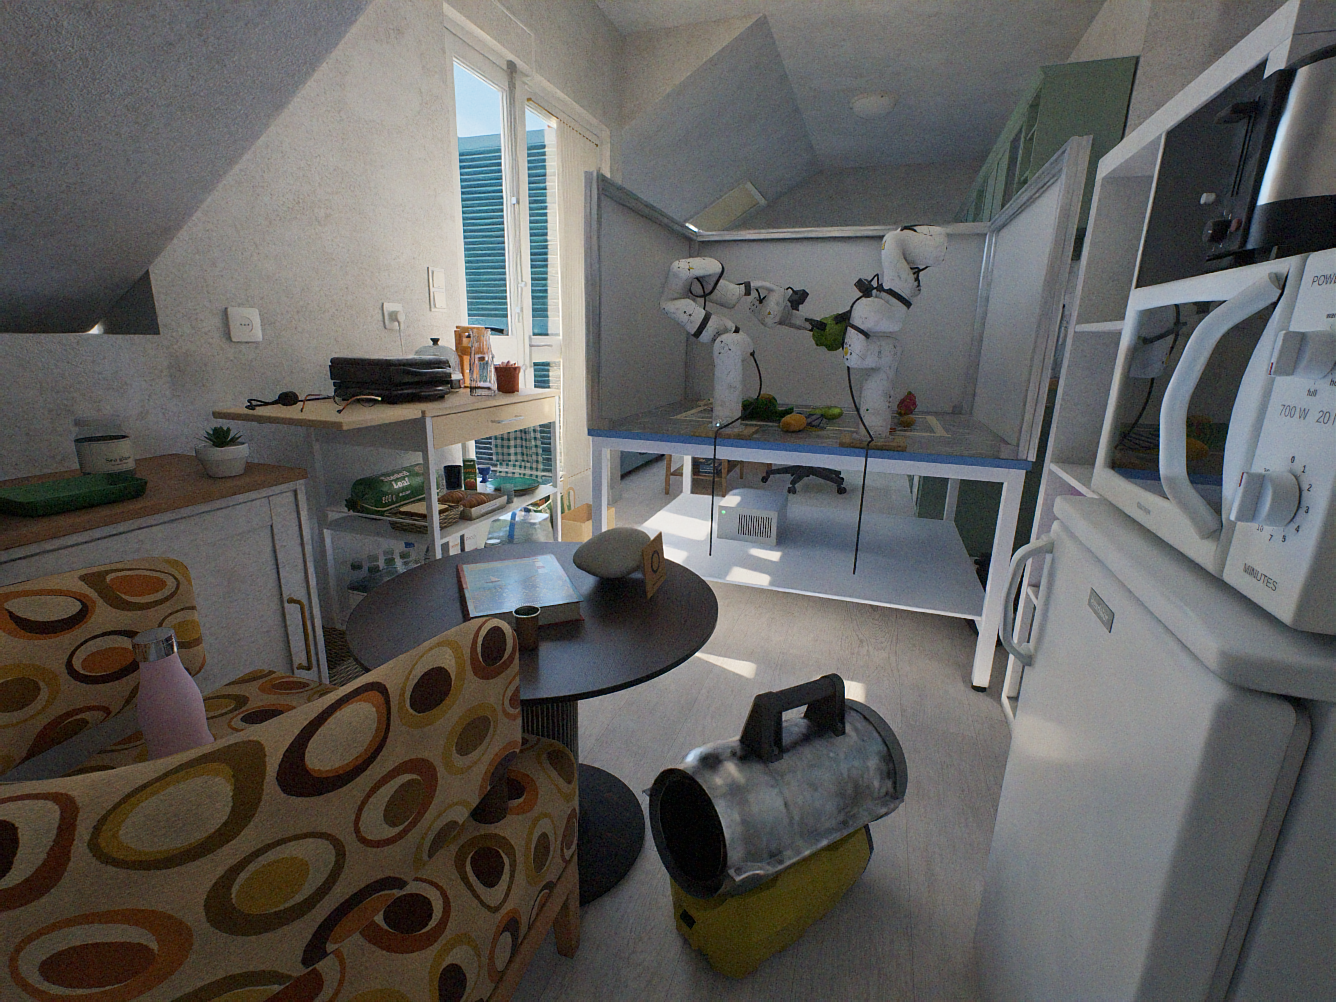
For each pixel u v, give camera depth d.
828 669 2.014
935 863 1.273
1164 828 0.496
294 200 1.666
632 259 2.353
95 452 1.138
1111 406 0.802
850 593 2.043
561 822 0.933
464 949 0.717
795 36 3.404
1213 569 0.533
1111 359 1.518
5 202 1.026
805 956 1.075
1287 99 0.583
